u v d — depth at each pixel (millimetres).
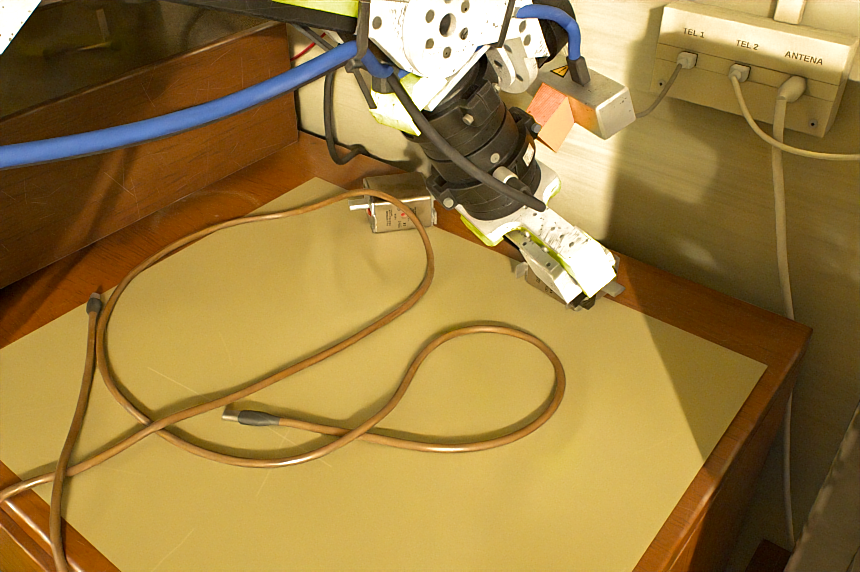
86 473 458
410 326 564
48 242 597
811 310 598
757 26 502
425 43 397
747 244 605
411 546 419
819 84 495
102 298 591
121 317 573
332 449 463
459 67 421
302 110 856
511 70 472
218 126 685
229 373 526
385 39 385
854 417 304
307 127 864
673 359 535
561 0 466
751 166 574
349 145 835
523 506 439
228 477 456
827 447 646
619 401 504
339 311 578
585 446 474
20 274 589
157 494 447
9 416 495
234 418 485
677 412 496
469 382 518
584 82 492
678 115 590
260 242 650
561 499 443
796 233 576
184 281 607
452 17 405
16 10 264
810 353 615
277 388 514
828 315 591
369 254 635
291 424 481
